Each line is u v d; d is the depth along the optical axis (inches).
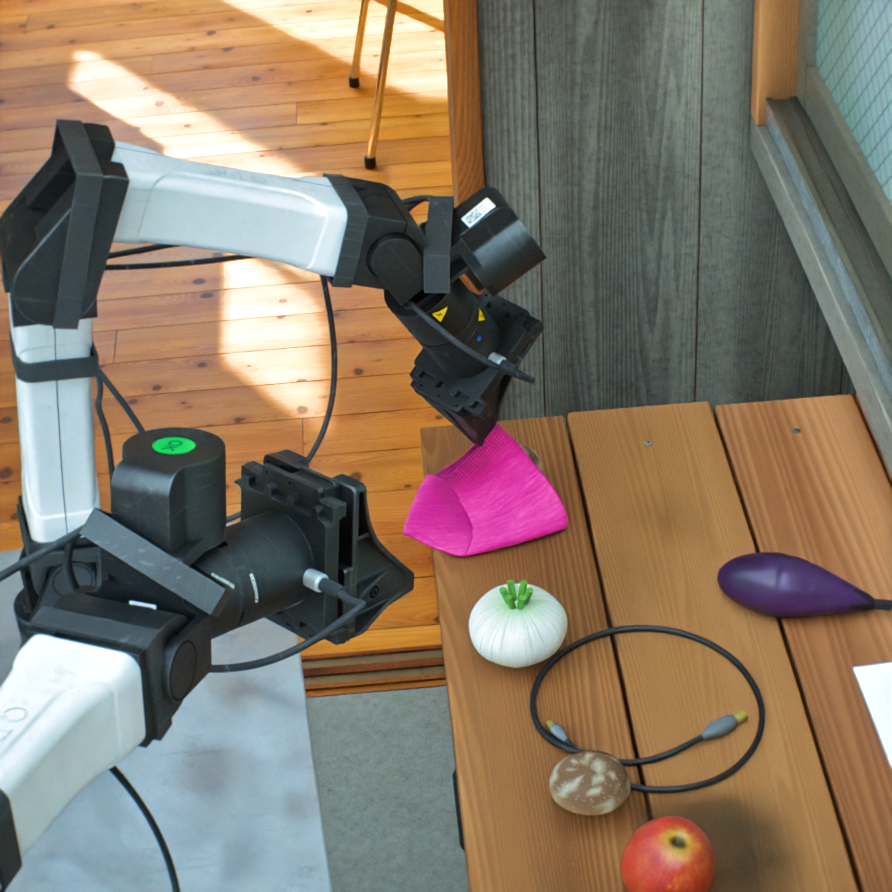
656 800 55.78
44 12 183.40
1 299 140.38
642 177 84.06
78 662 38.08
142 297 139.58
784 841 54.21
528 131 82.31
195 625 40.38
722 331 89.09
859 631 61.20
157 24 179.18
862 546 64.59
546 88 81.18
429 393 62.29
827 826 54.57
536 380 89.82
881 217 68.42
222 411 127.58
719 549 64.83
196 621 40.54
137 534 40.56
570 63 80.59
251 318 136.67
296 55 171.75
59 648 38.53
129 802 57.61
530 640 58.97
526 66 80.51
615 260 86.41
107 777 58.48
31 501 57.92
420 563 114.23
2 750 35.25
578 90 81.36
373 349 132.71
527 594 59.41
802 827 54.60
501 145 82.59
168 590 40.89
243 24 177.99
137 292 140.18
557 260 86.16
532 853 54.35
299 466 45.07
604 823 55.15
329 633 42.91
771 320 88.95
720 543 65.08
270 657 42.54
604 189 84.25
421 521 66.17
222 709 60.77
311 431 125.34
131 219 53.35
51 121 163.74
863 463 68.27
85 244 52.69
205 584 40.59
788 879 53.05
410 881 94.46
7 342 135.62
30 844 35.64
